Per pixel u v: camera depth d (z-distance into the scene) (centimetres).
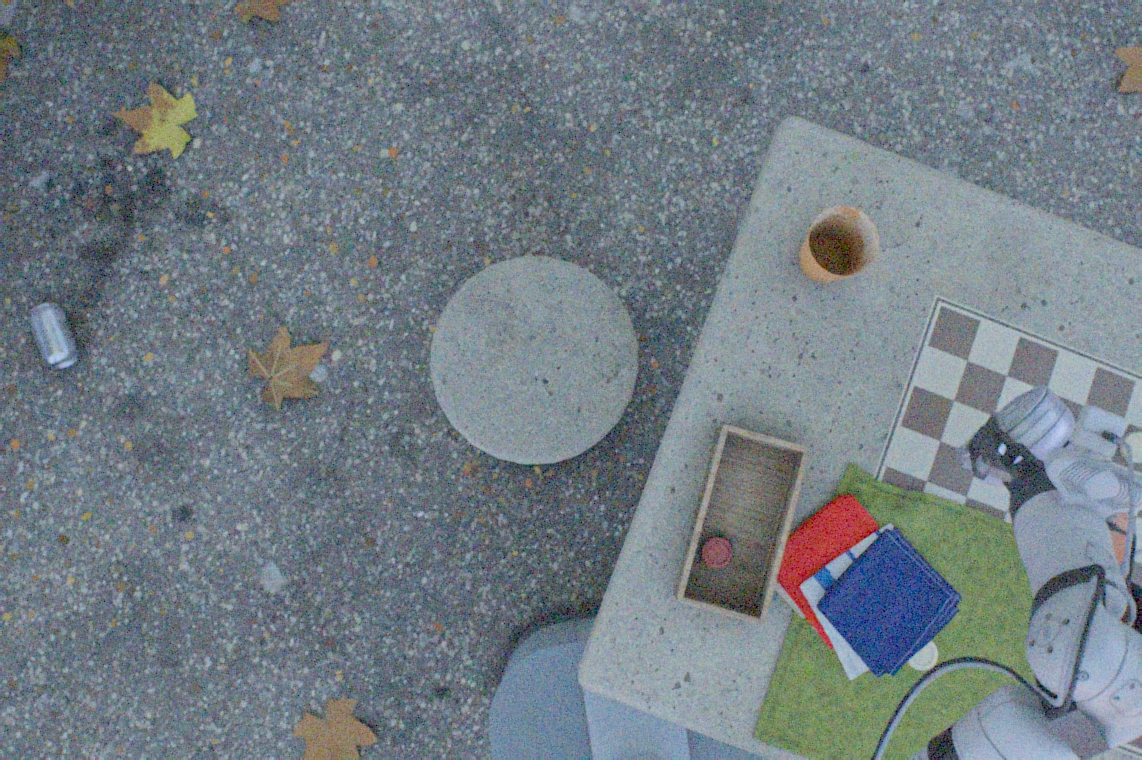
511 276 142.6
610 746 149.5
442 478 183.9
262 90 190.4
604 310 142.2
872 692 107.8
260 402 185.1
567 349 141.7
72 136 189.6
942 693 107.8
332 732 179.8
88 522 183.1
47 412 184.9
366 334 186.2
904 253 112.5
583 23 191.6
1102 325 111.8
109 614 181.6
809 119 189.9
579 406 141.0
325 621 181.6
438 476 183.9
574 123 189.8
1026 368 111.3
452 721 180.0
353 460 184.2
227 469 184.0
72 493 183.6
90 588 182.0
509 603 181.9
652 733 149.7
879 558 107.0
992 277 112.2
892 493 109.6
